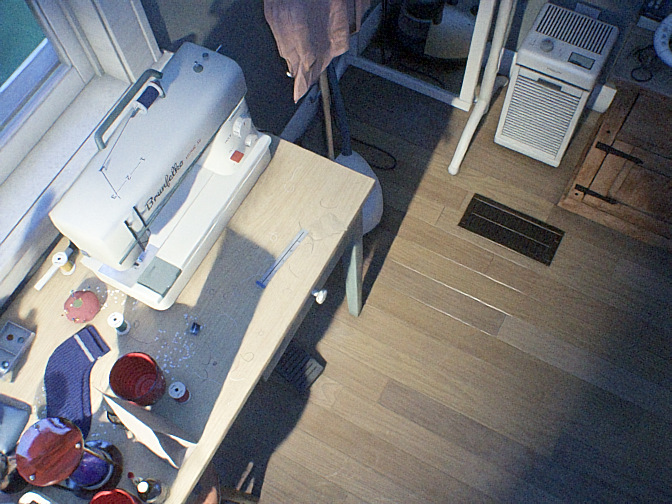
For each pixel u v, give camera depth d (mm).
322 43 1447
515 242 2246
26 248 1352
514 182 2341
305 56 1368
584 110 2260
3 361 1348
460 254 2237
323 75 1709
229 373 1328
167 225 1379
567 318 2134
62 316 1389
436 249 2247
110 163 1189
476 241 2254
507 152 2392
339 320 2157
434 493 1934
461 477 1949
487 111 2357
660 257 2208
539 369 2070
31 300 1406
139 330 1371
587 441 1978
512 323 2133
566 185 2330
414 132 2440
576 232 2255
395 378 2074
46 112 1413
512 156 2385
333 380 2078
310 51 1375
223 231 1457
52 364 1338
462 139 2305
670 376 2048
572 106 2074
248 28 1833
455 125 2446
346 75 2555
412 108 2483
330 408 2043
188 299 1395
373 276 2215
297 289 1396
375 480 1953
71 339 1358
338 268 2231
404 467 1966
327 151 2004
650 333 2105
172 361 1342
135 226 1193
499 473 1950
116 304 1396
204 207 1393
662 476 1932
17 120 1373
